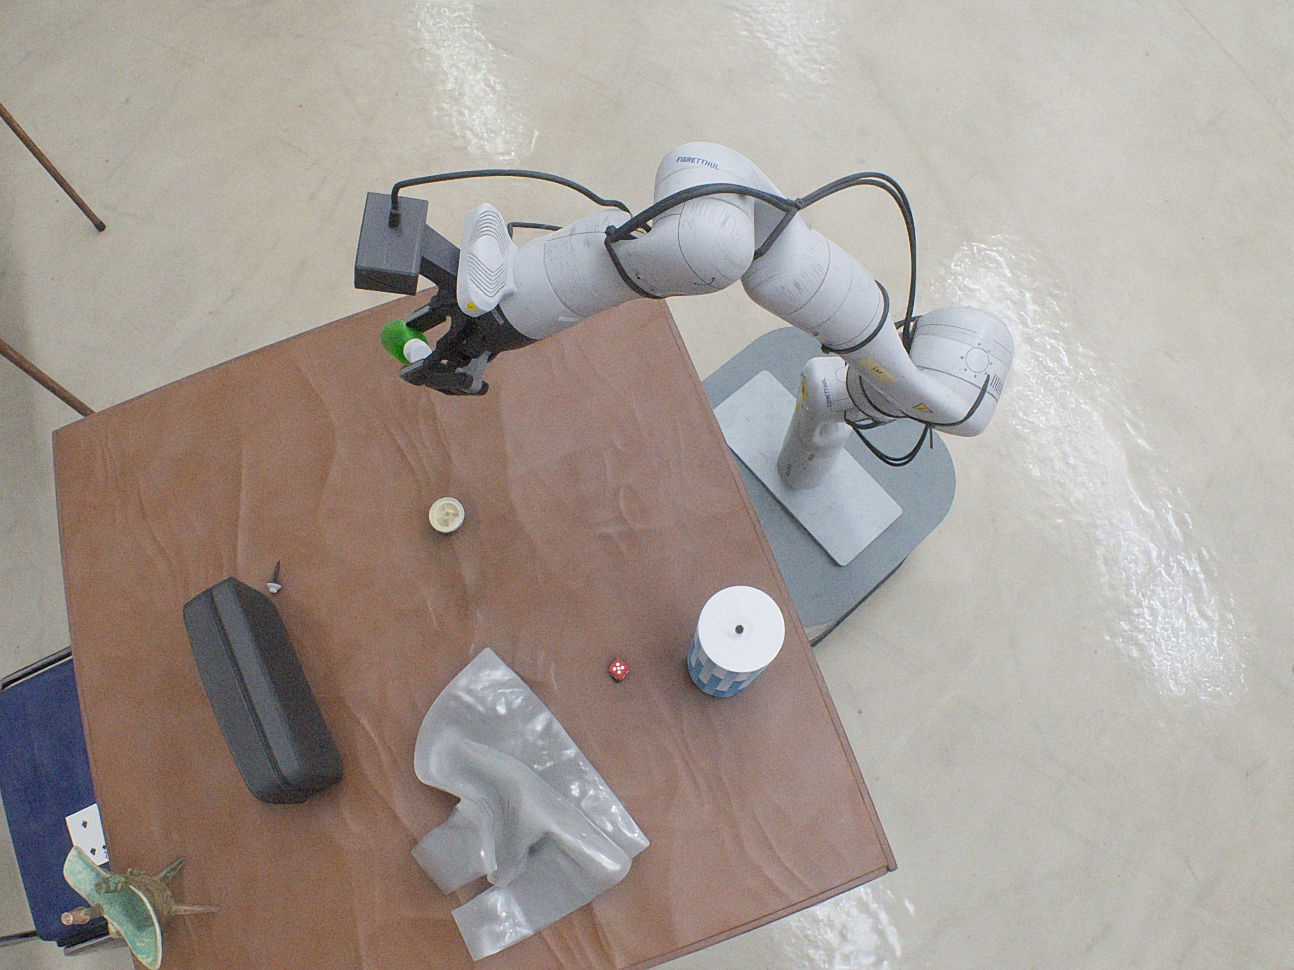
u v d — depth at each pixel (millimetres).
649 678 914
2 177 2110
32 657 1636
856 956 1439
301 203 2019
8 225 2044
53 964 1417
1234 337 1866
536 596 945
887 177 654
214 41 2252
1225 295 1908
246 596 849
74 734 1140
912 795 1537
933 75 2144
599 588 948
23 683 1168
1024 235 1961
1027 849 1493
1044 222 1975
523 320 640
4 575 1699
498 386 1033
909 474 1436
